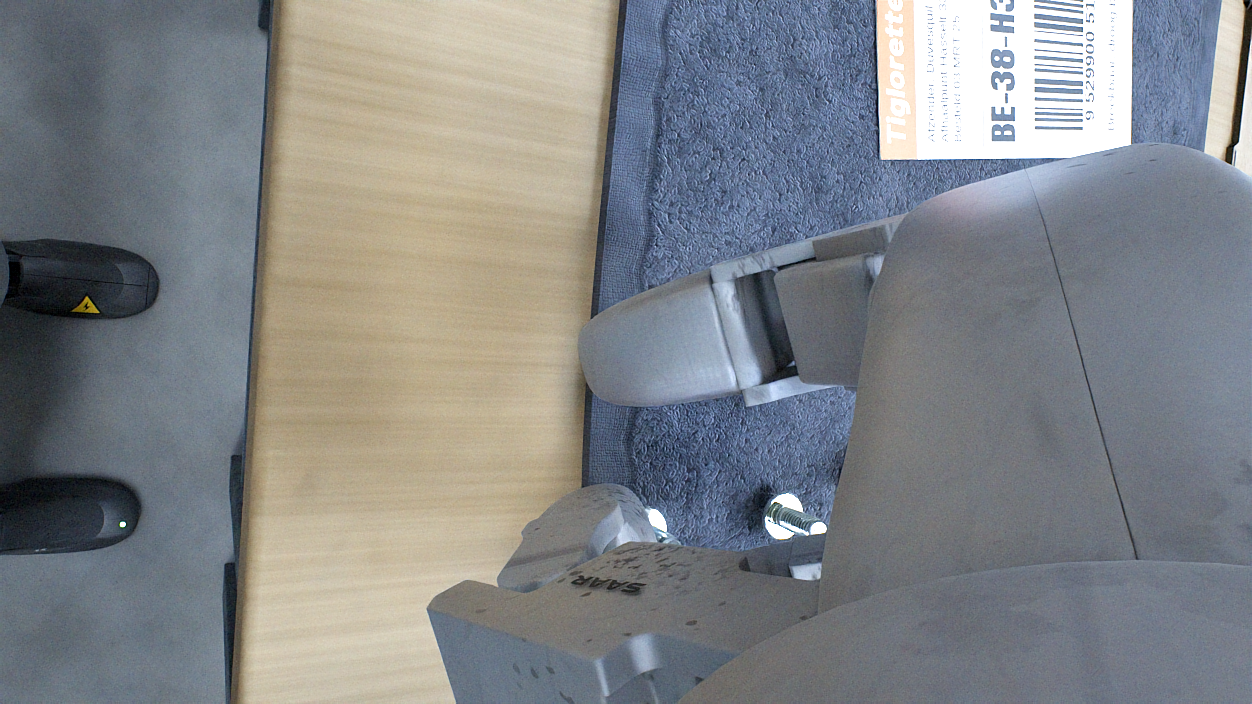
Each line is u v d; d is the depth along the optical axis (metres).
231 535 0.882
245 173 0.861
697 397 0.149
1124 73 0.267
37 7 0.767
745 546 0.209
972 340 0.056
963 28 0.230
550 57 0.178
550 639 0.077
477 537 0.179
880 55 0.216
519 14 0.174
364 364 0.165
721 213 0.198
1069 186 0.072
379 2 0.161
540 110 0.178
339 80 0.158
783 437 0.213
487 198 0.174
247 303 0.872
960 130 0.233
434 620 0.094
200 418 0.859
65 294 0.762
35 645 0.806
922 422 0.053
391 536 0.170
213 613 0.880
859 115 0.216
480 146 0.173
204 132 0.840
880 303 0.071
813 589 0.072
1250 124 0.310
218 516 0.875
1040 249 0.061
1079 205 0.065
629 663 0.073
